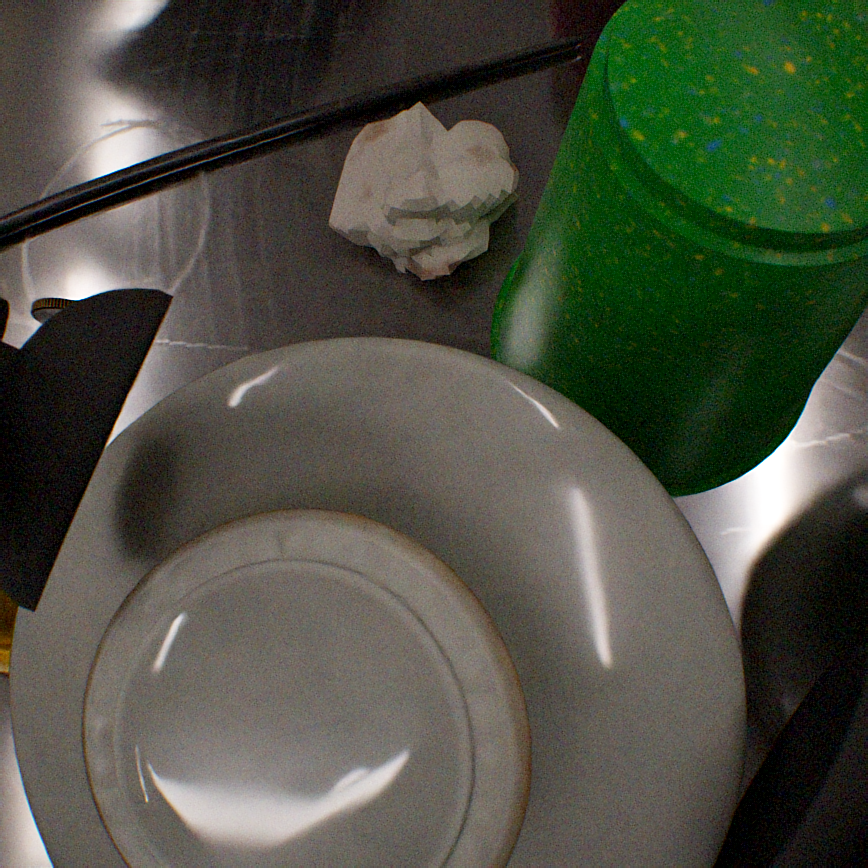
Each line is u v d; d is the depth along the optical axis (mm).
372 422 98
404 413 98
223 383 104
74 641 97
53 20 243
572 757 85
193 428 103
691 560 91
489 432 96
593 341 123
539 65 209
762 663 167
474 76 211
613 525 92
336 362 103
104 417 65
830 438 176
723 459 159
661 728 85
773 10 87
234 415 102
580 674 87
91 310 72
